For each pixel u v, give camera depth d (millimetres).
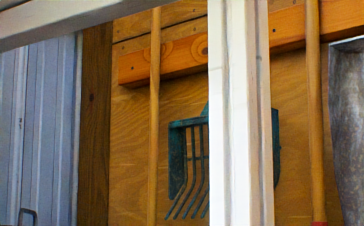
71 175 2035
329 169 1416
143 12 1903
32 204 1886
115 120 1903
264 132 541
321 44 1483
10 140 1877
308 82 1384
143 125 1823
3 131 1842
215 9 563
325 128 1440
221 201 524
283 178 1490
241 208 512
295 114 1498
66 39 2076
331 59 1289
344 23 1387
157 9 1756
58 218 1949
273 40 1505
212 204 529
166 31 1824
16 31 734
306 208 1438
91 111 1981
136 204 1789
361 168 1275
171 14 1824
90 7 665
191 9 1775
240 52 539
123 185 1836
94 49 2022
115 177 1863
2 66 1874
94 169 1928
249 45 540
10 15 746
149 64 1766
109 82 1949
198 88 1709
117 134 1888
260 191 531
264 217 525
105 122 1930
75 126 2075
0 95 1855
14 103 1908
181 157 1609
